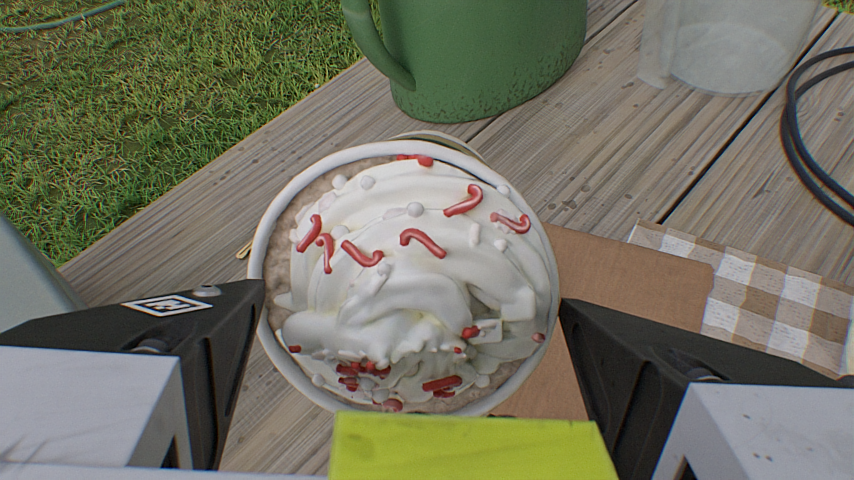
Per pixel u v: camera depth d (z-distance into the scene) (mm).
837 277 331
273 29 2011
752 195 375
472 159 141
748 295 330
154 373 81
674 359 112
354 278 133
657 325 132
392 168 138
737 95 435
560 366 315
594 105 446
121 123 1801
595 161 410
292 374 162
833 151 390
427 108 440
